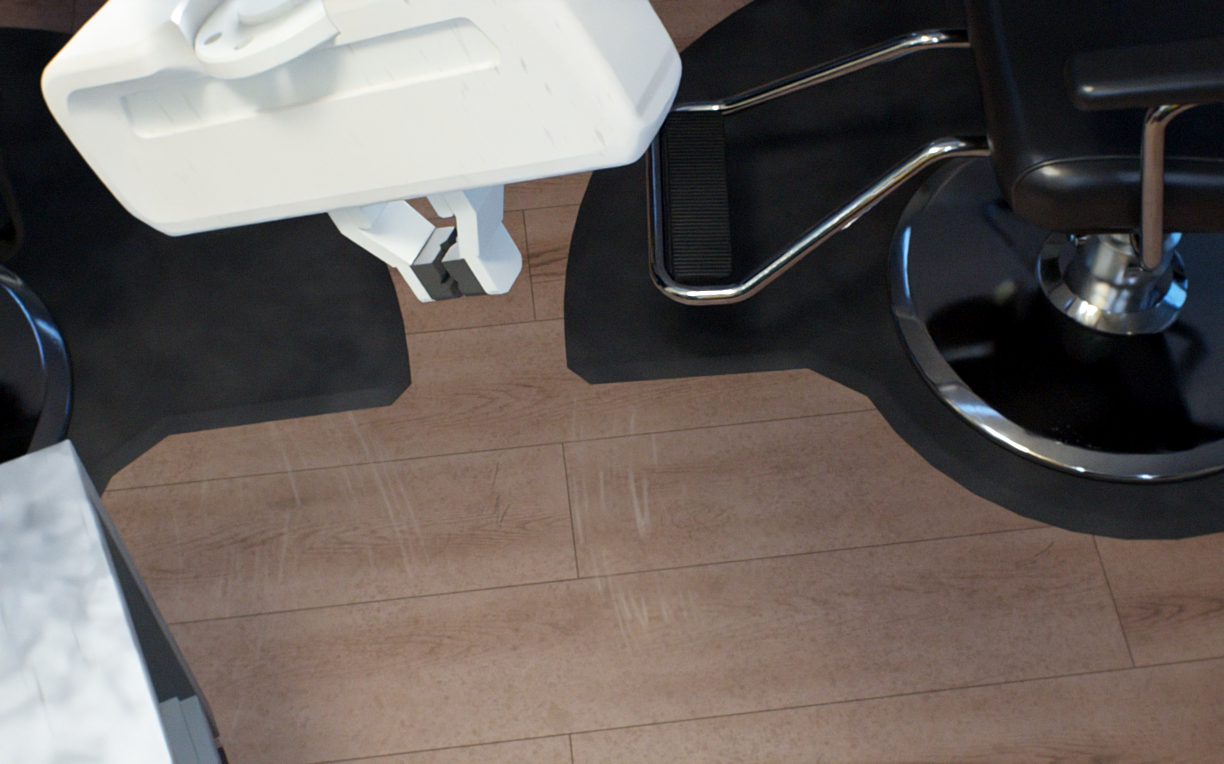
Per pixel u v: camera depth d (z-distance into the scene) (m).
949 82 2.481
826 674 1.956
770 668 1.961
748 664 1.964
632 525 2.071
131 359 2.208
